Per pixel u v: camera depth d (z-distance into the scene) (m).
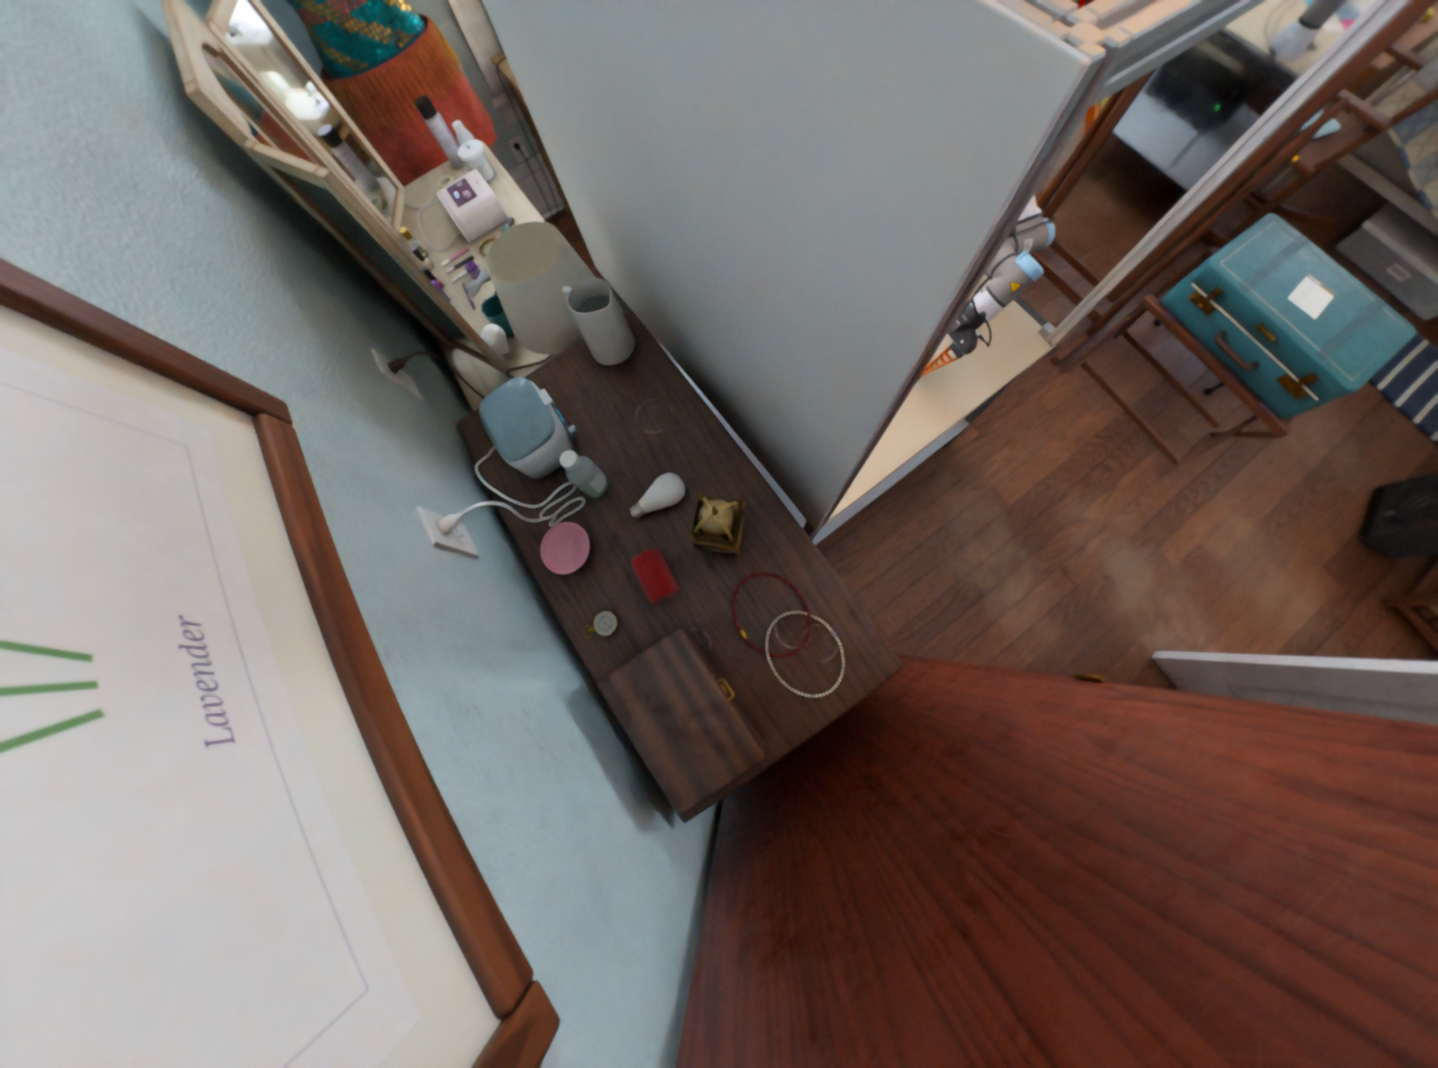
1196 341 1.286
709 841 0.817
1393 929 0.153
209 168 0.575
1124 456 1.715
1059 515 1.678
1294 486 1.630
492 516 0.882
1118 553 1.624
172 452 0.286
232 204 0.583
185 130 0.568
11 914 0.126
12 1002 0.116
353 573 0.416
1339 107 0.878
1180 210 0.698
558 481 0.861
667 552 0.813
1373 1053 0.131
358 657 0.332
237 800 0.208
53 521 0.199
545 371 0.924
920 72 0.209
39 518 0.195
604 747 0.697
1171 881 0.231
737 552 0.742
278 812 0.222
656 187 0.572
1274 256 1.143
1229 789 0.254
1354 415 1.679
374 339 0.820
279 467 0.368
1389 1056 0.128
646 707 0.652
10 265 0.233
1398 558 1.523
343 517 0.449
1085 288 1.920
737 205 0.442
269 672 0.266
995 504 1.709
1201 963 0.188
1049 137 0.187
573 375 0.916
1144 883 0.241
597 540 0.827
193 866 0.176
